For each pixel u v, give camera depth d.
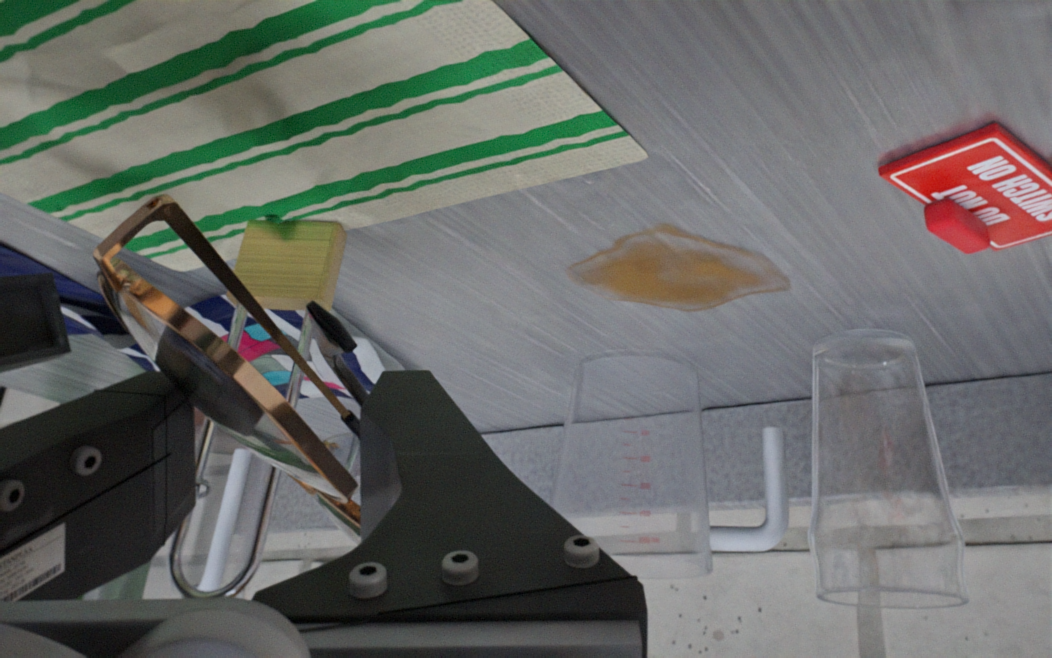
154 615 0.075
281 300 0.379
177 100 0.322
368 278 0.451
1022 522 0.504
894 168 0.329
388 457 0.143
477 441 0.140
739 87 0.299
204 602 0.077
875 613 0.520
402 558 0.106
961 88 0.293
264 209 0.387
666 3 0.266
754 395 0.575
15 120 0.339
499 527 0.113
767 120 0.314
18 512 0.132
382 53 0.292
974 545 0.511
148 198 0.389
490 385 0.588
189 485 0.169
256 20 0.281
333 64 0.299
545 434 0.659
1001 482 0.494
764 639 0.541
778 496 0.486
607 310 0.469
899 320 0.459
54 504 0.138
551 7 0.270
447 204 0.378
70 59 0.304
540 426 0.666
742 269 0.418
